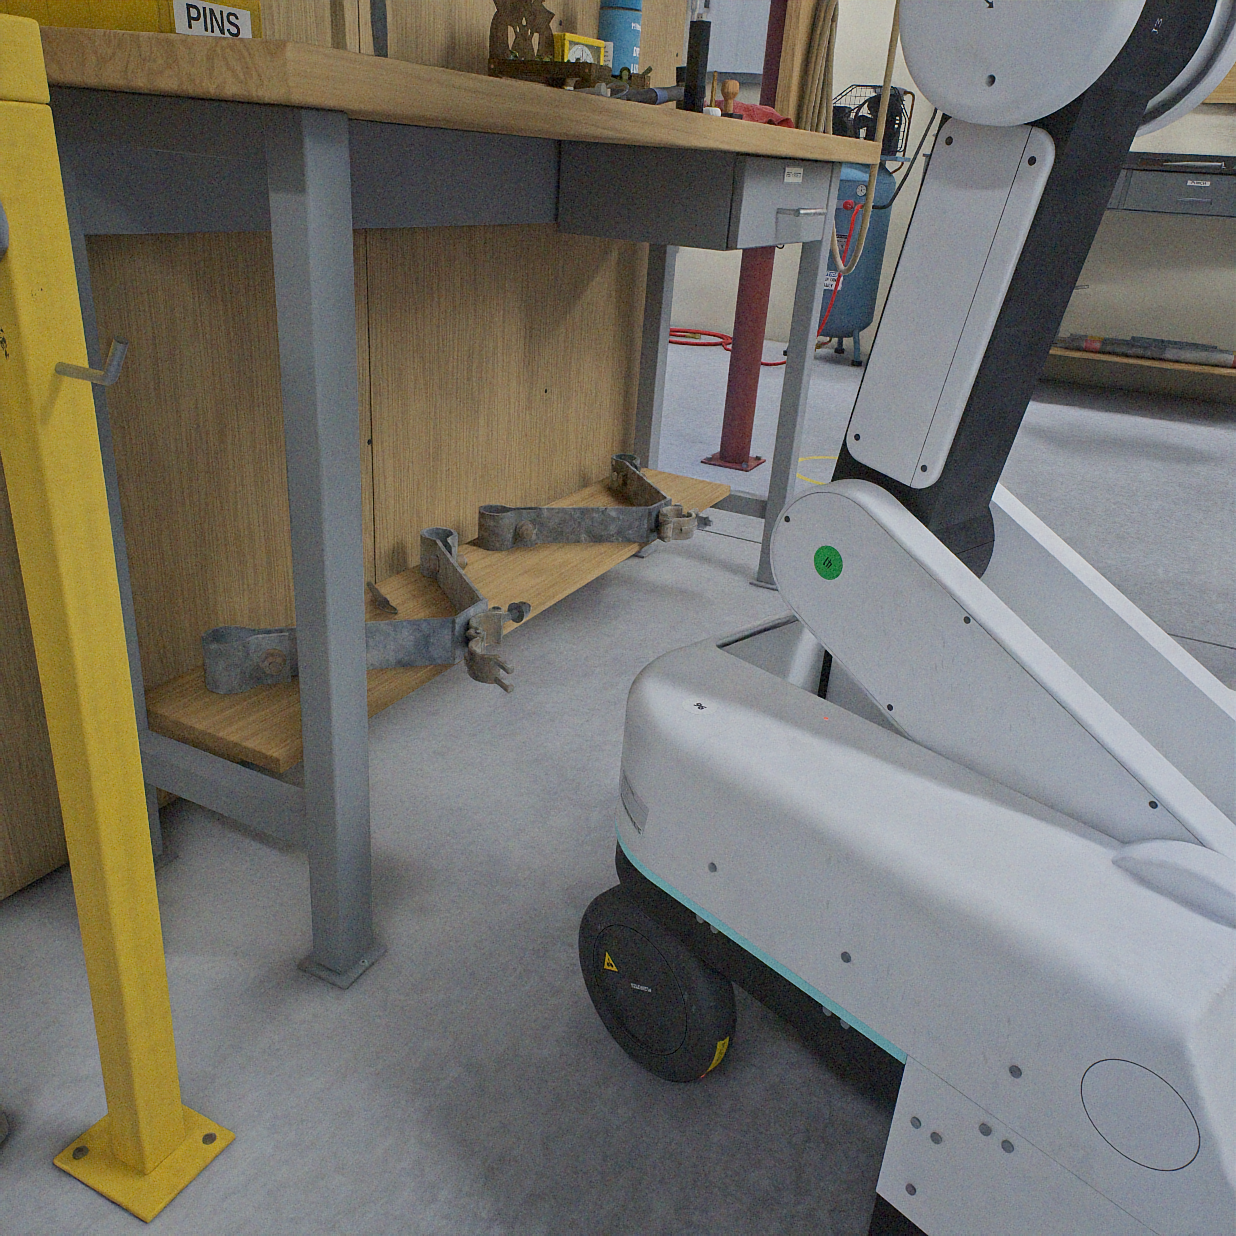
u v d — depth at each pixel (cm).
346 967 109.9
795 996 81.6
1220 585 241.6
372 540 158.1
